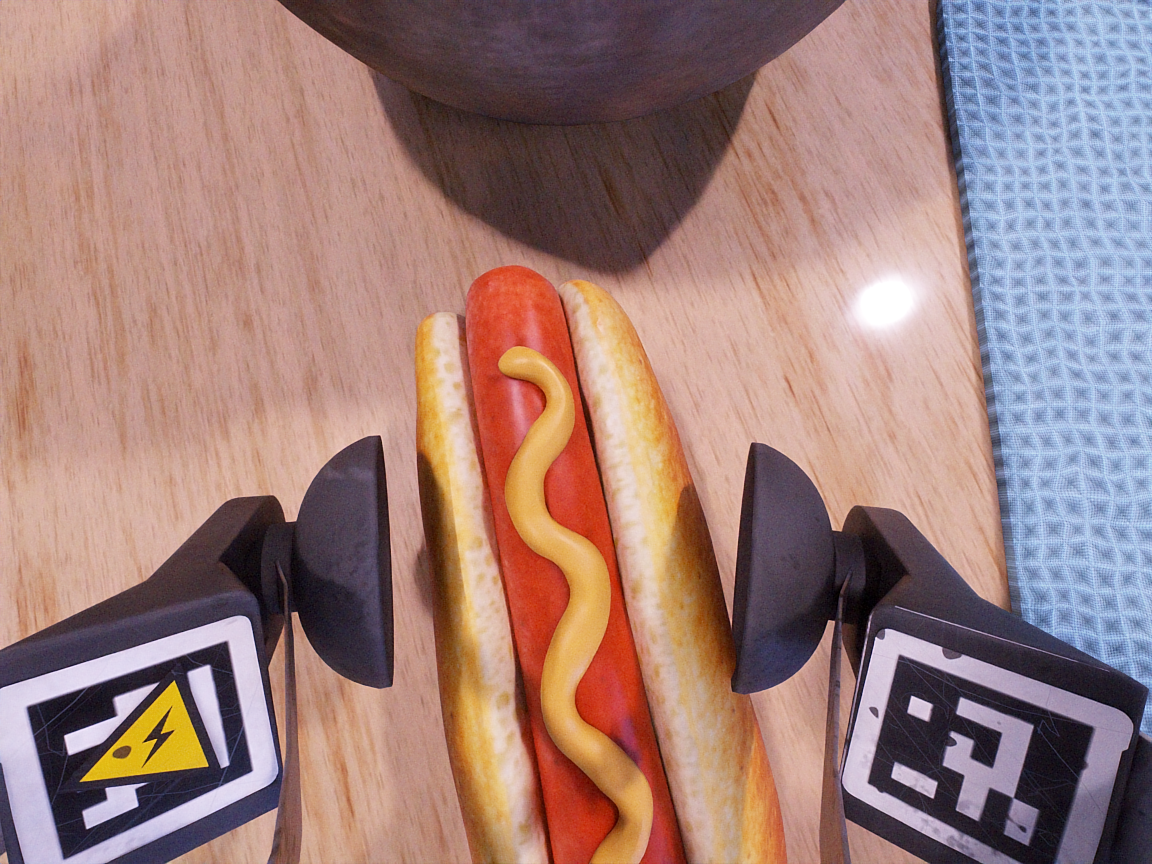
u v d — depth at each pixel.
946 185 0.134
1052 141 0.131
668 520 0.082
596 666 0.075
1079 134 0.131
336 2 0.077
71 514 0.133
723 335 0.130
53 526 0.132
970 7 0.140
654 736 0.079
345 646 0.063
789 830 0.109
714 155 0.140
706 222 0.136
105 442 0.136
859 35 0.144
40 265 0.148
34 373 0.141
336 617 0.062
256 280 0.142
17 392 0.140
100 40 0.163
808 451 0.123
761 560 0.063
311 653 0.122
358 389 0.134
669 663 0.075
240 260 0.144
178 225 0.147
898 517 0.071
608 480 0.083
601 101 0.097
